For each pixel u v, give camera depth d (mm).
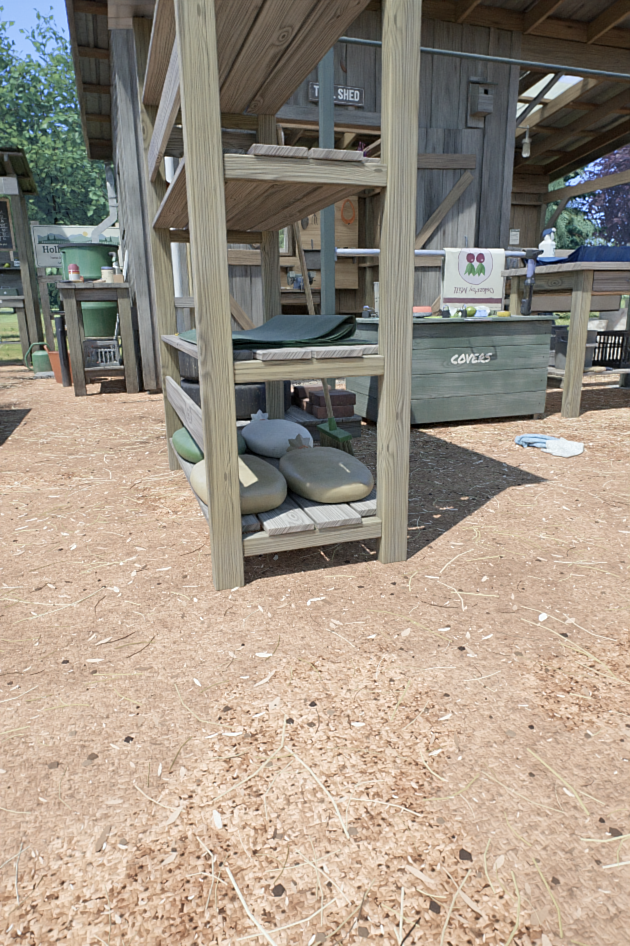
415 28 1223
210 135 1150
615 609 1272
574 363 3348
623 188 26148
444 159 4855
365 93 4662
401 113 1256
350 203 7603
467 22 4797
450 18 4747
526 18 4914
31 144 14865
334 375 1357
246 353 1322
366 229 7890
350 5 1436
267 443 2025
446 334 3070
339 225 7712
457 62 4831
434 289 5137
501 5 4881
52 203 14734
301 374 1332
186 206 1762
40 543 1692
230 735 914
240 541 1378
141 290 4477
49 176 14510
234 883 678
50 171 14209
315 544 1448
